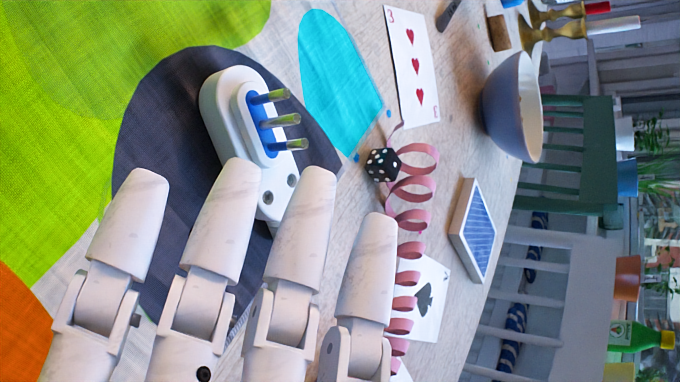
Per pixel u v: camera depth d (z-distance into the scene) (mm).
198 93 151
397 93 270
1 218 93
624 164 899
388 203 255
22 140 99
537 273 928
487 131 395
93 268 71
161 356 69
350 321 94
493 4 481
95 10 117
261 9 176
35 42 101
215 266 83
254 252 170
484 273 370
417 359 285
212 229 86
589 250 560
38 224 102
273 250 96
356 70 232
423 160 296
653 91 1245
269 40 180
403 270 268
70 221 111
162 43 138
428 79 306
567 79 1477
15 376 91
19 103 98
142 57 132
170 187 140
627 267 700
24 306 96
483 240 368
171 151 141
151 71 135
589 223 805
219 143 150
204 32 152
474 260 348
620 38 2076
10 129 96
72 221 111
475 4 419
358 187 232
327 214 102
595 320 484
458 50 365
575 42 2270
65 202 110
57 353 59
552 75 1379
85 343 62
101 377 61
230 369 158
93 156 118
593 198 639
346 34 226
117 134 125
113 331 67
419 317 284
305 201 101
